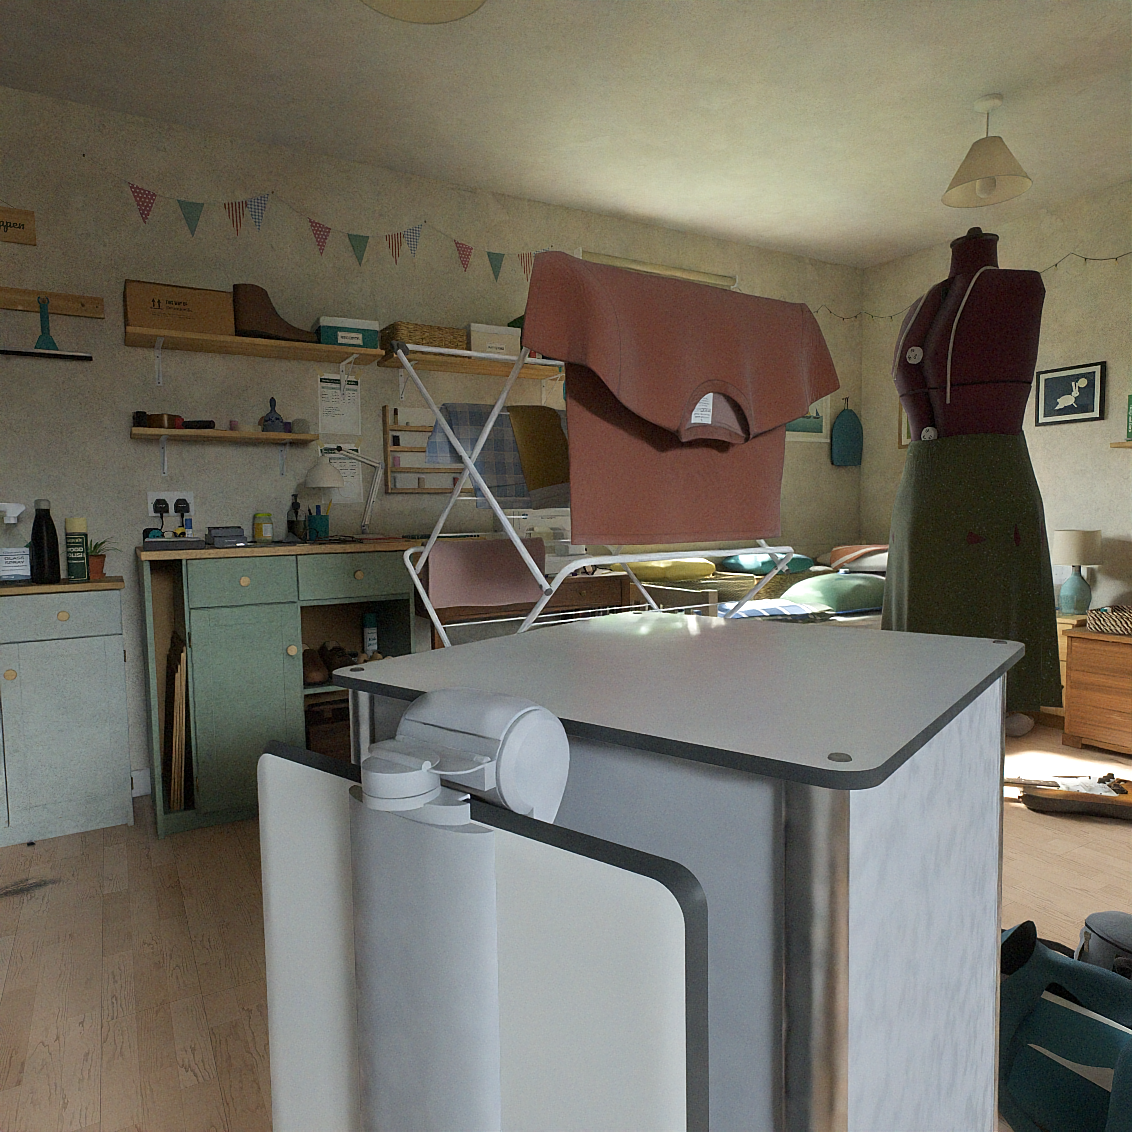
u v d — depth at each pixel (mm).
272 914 544
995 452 1596
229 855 2333
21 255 2595
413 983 426
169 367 2829
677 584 3429
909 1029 514
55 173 2629
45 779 2430
